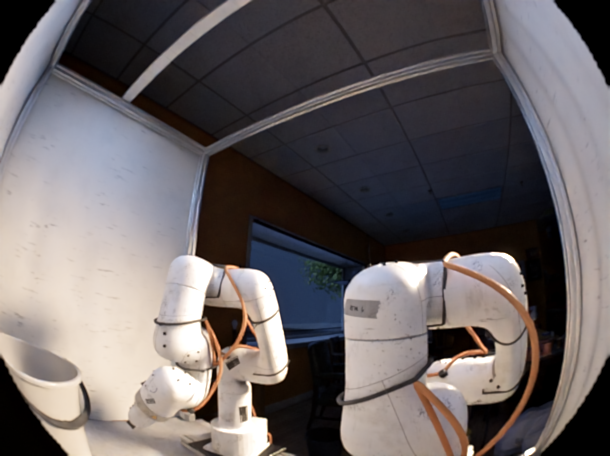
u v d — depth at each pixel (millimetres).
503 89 1884
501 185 3678
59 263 535
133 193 788
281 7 1441
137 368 677
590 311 249
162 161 905
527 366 1302
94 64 1611
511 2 274
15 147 407
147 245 814
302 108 809
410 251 6737
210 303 544
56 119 541
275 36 1681
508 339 225
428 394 174
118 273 702
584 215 297
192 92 2182
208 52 1775
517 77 477
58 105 541
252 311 508
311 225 4255
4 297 331
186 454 473
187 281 459
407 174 3569
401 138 2821
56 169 554
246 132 924
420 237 6452
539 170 3080
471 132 2574
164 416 355
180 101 2276
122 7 1175
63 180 573
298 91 2237
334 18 1530
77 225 607
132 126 800
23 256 431
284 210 3737
